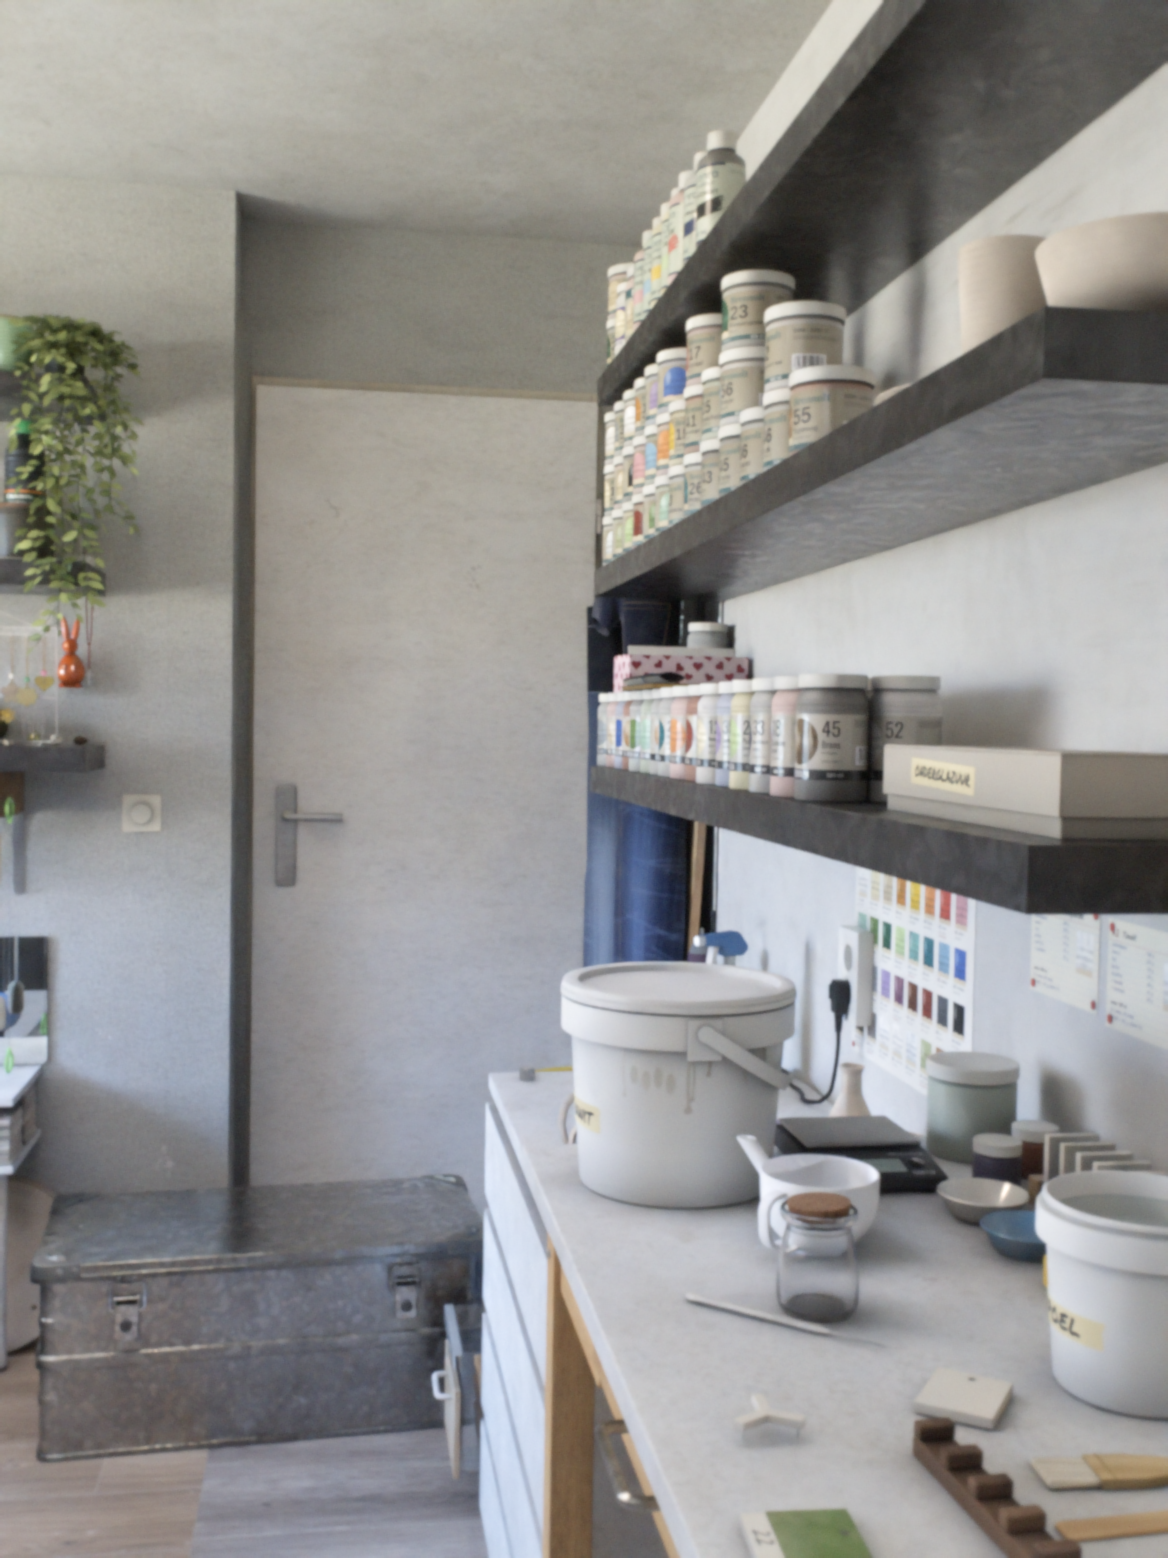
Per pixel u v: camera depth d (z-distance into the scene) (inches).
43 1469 103.60
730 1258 49.59
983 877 45.08
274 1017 137.50
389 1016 139.09
